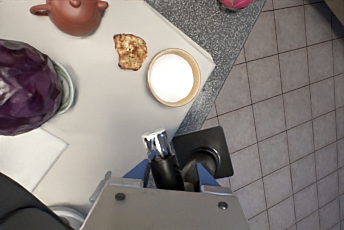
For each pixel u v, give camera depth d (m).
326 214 2.442
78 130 0.504
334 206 2.478
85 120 0.507
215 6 0.597
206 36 0.600
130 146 0.557
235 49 0.642
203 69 0.604
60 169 0.502
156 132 0.198
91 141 0.519
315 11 1.918
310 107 2.079
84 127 0.508
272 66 1.826
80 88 0.493
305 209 2.284
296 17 1.845
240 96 1.747
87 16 0.416
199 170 0.211
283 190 2.109
